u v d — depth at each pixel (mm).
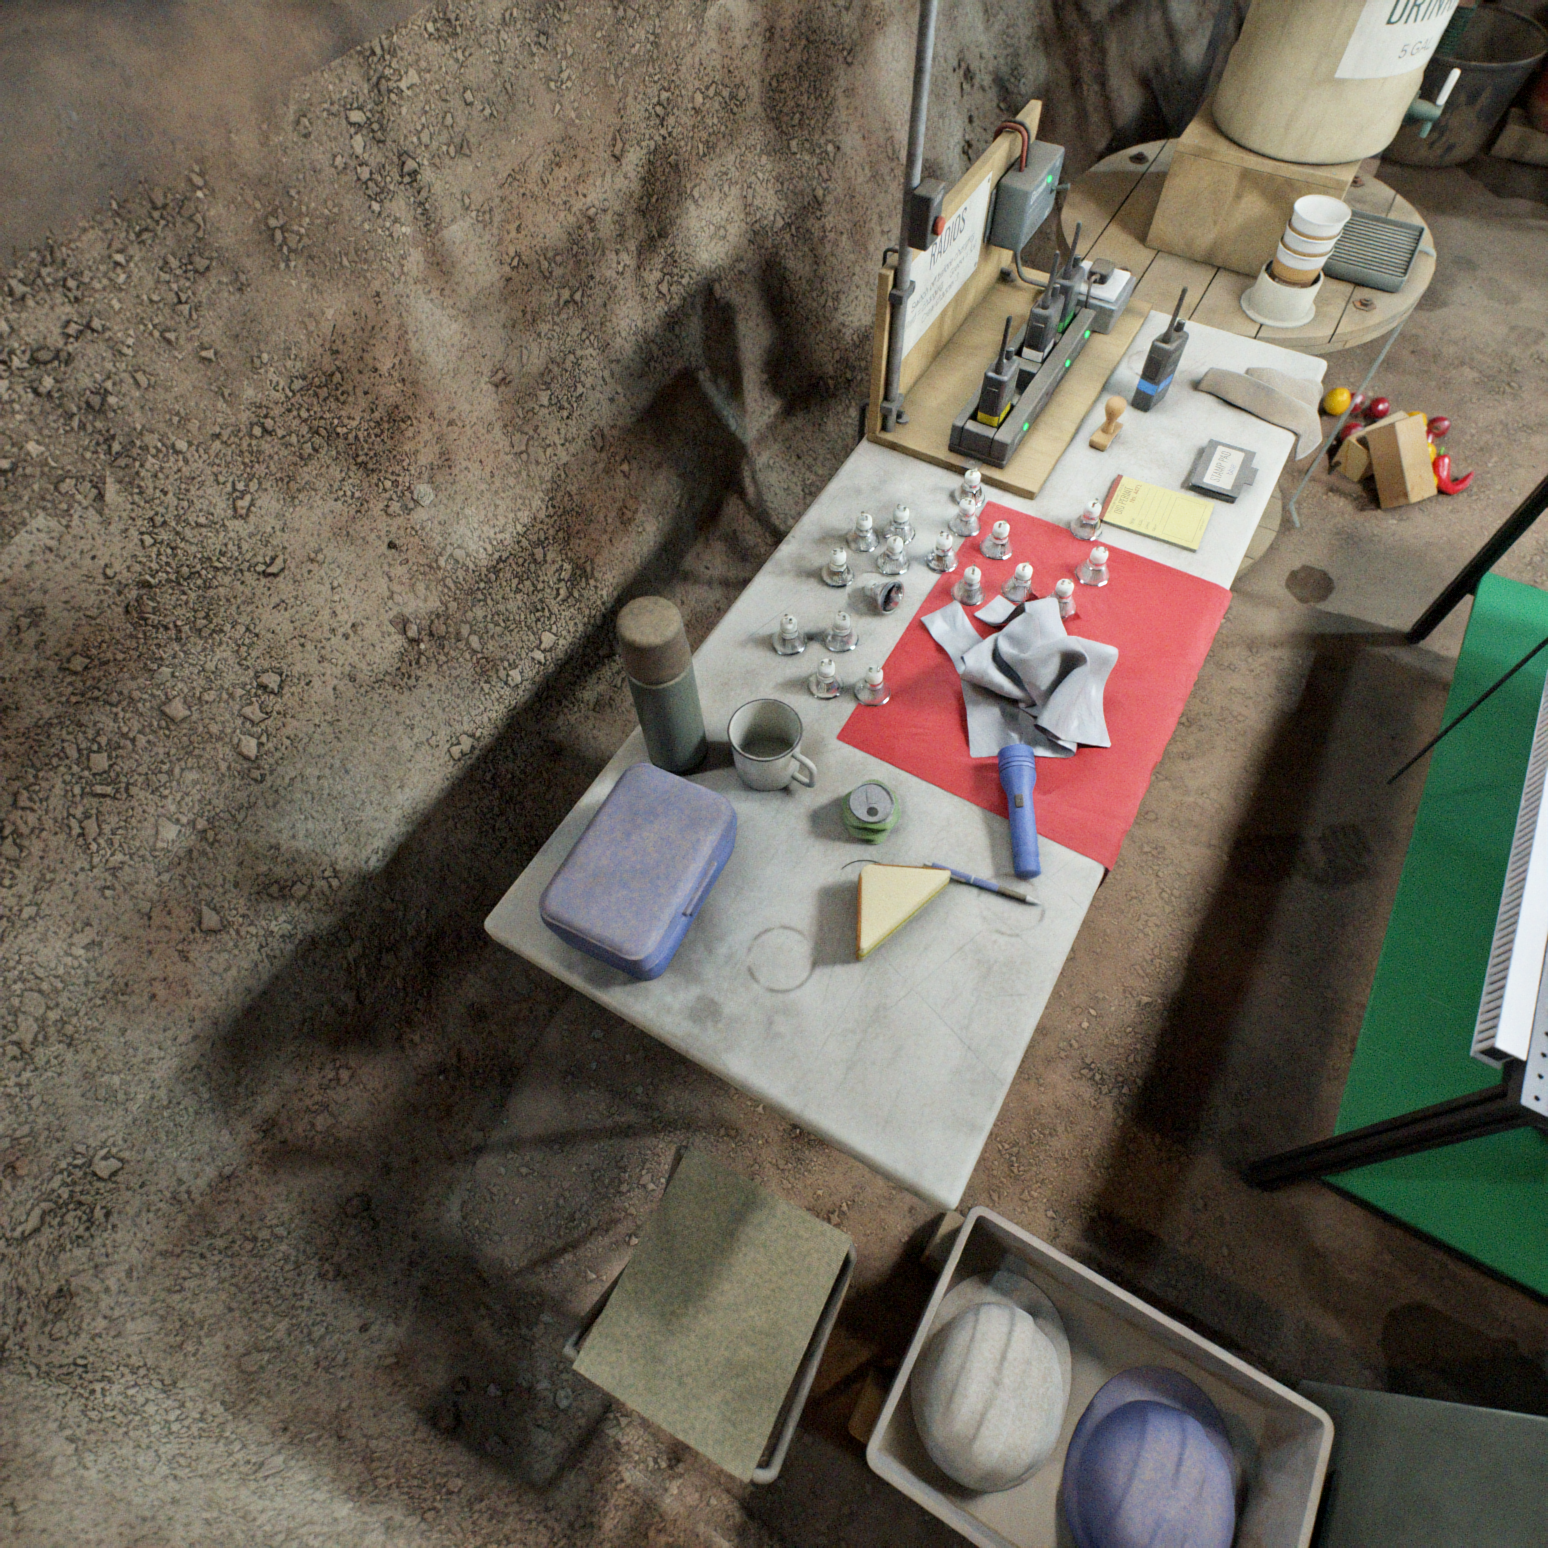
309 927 1423
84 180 933
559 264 1528
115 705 1198
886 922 996
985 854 1084
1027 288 1628
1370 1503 1117
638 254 1714
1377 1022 1476
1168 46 3319
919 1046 971
